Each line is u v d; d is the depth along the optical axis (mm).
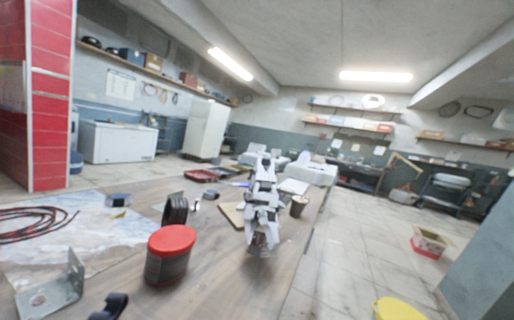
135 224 429
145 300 261
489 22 1812
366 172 3986
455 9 1738
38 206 415
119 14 2714
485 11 1700
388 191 4440
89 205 471
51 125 1573
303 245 477
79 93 2666
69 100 1609
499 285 924
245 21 2556
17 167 1685
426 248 1821
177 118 4301
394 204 3685
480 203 3773
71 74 1559
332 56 3075
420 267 1607
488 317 929
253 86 4739
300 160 2314
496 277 953
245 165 1389
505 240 987
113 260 317
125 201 496
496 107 3536
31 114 1452
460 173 3855
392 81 3615
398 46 2468
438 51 2413
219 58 3069
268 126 5593
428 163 4061
